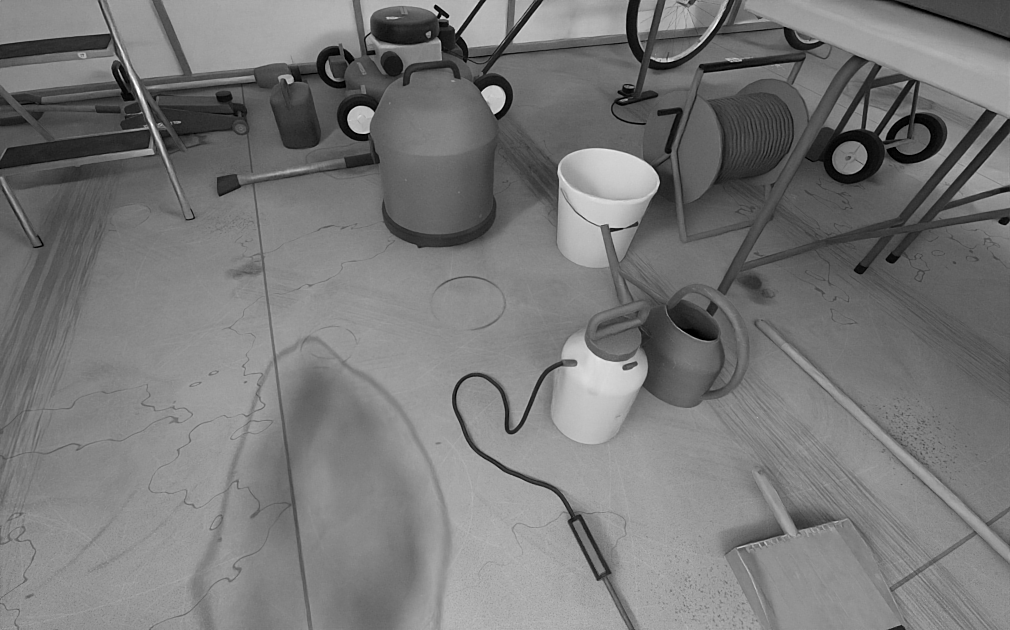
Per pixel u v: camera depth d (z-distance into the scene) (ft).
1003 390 3.805
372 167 5.624
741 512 3.010
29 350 3.566
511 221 5.020
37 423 3.163
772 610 2.625
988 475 3.279
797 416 3.530
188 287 4.110
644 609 2.608
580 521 2.819
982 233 5.354
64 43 3.945
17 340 3.624
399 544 2.762
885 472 3.254
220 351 3.656
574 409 3.014
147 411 3.270
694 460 3.241
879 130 6.419
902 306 4.433
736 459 3.262
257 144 5.866
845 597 2.692
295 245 4.571
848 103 7.794
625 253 4.649
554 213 5.163
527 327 3.999
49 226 4.579
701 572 2.754
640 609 2.607
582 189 4.736
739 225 5.090
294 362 3.623
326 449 3.152
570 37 8.818
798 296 4.450
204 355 3.622
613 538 2.860
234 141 5.889
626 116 6.973
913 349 4.062
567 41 8.738
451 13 7.700
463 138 3.748
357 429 3.266
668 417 3.466
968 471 3.293
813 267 4.763
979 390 3.792
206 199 5.016
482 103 3.892
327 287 4.200
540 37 8.587
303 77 7.363
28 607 2.446
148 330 3.760
